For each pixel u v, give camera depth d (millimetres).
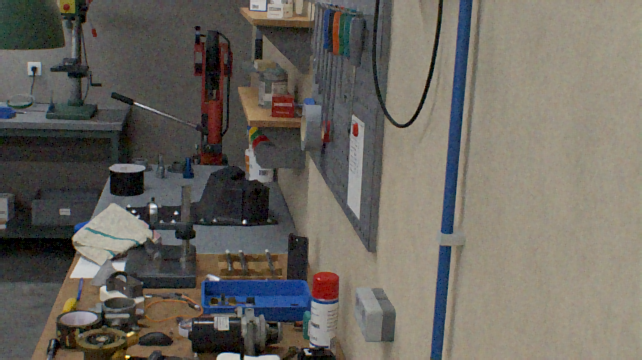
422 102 1328
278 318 2245
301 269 2508
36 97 5588
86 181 5758
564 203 863
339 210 2191
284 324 2233
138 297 2268
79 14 4999
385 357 1647
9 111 5069
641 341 711
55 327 2145
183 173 3747
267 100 2936
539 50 932
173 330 2162
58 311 2245
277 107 2775
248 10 3169
